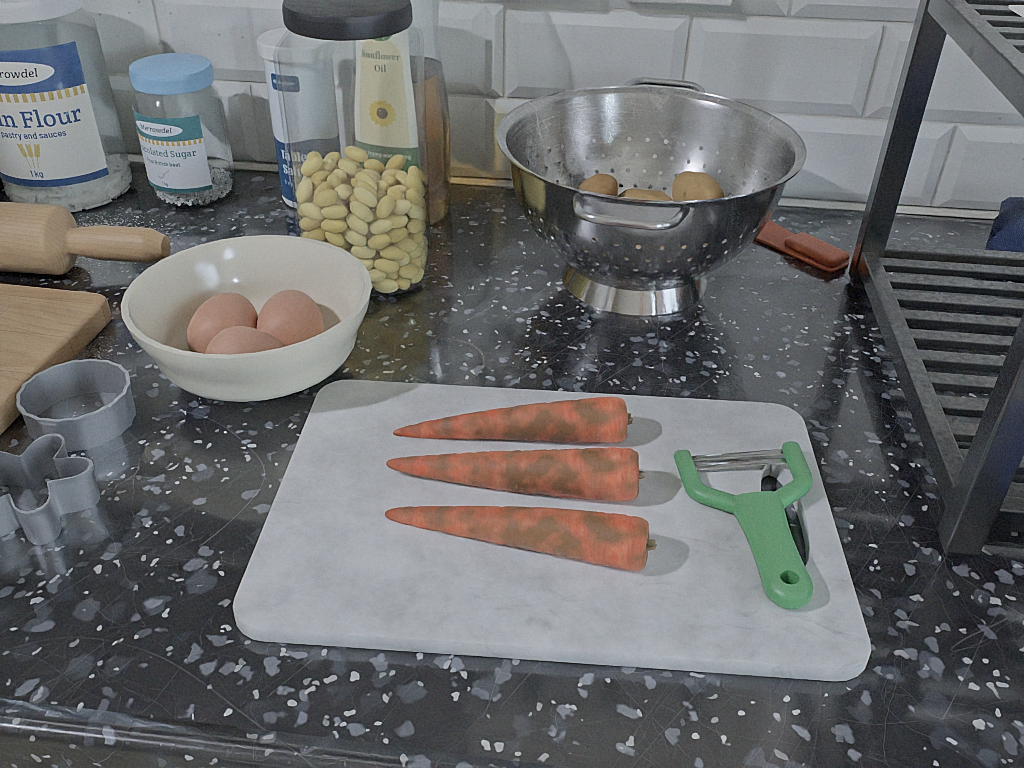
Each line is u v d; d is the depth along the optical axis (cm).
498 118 82.8
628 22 76.8
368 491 50.9
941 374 57.4
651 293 67.5
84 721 40.3
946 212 82.5
